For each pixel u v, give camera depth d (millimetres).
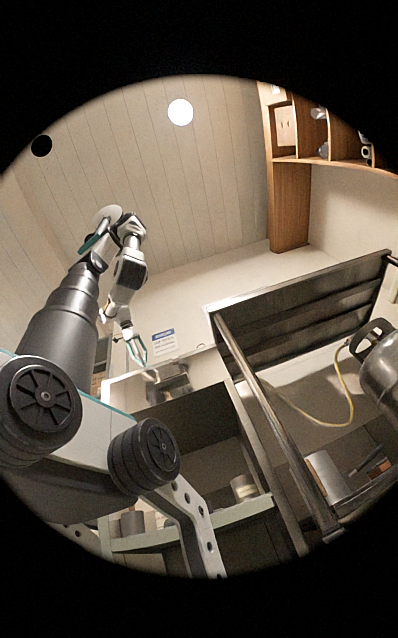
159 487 263
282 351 1292
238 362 726
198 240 2741
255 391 632
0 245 2111
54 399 184
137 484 250
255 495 659
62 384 204
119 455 259
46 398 177
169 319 2041
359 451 937
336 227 2071
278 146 1873
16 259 2258
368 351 1030
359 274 1078
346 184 1745
